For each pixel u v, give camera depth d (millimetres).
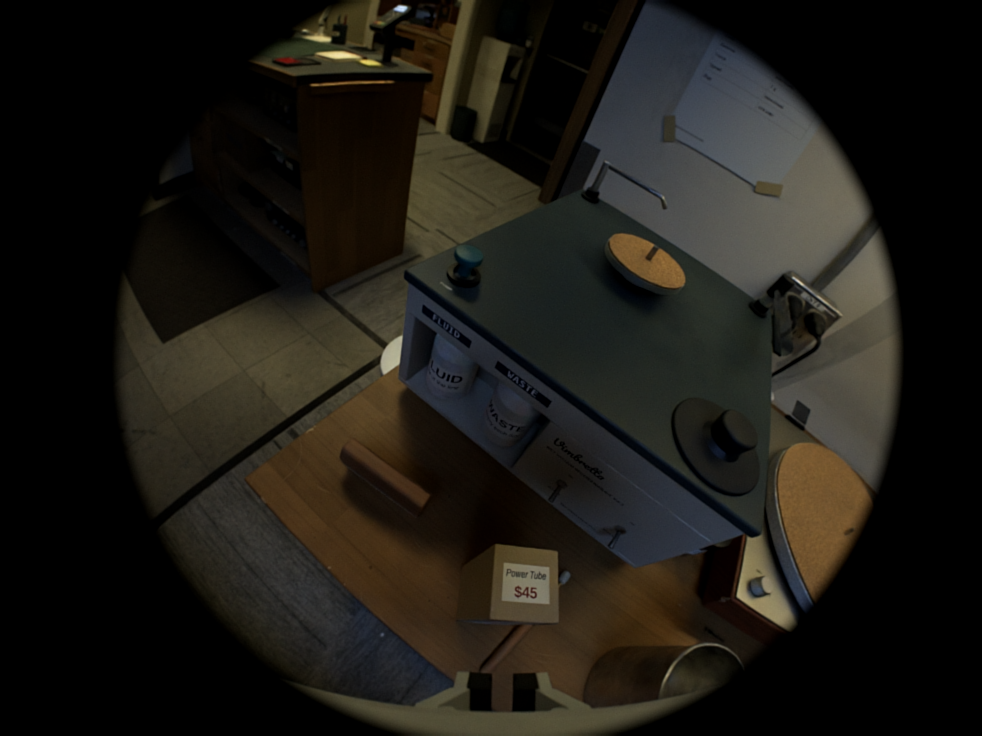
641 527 318
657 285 366
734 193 515
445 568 329
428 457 397
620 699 240
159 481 916
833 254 473
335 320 1538
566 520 398
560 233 437
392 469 332
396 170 1531
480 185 2868
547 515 395
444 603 309
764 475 277
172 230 1562
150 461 938
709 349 373
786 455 441
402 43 3707
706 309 431
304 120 1034
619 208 633
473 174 2975
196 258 1504
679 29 425
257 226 1629
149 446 963
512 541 365
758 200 500
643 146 553
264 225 1649
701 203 551
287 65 946
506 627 310
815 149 415
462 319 295
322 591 911
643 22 445
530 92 3500
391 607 294
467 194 2692
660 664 235
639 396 291
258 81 1207
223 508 952
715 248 576
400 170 1551
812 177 438
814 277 507
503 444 400
